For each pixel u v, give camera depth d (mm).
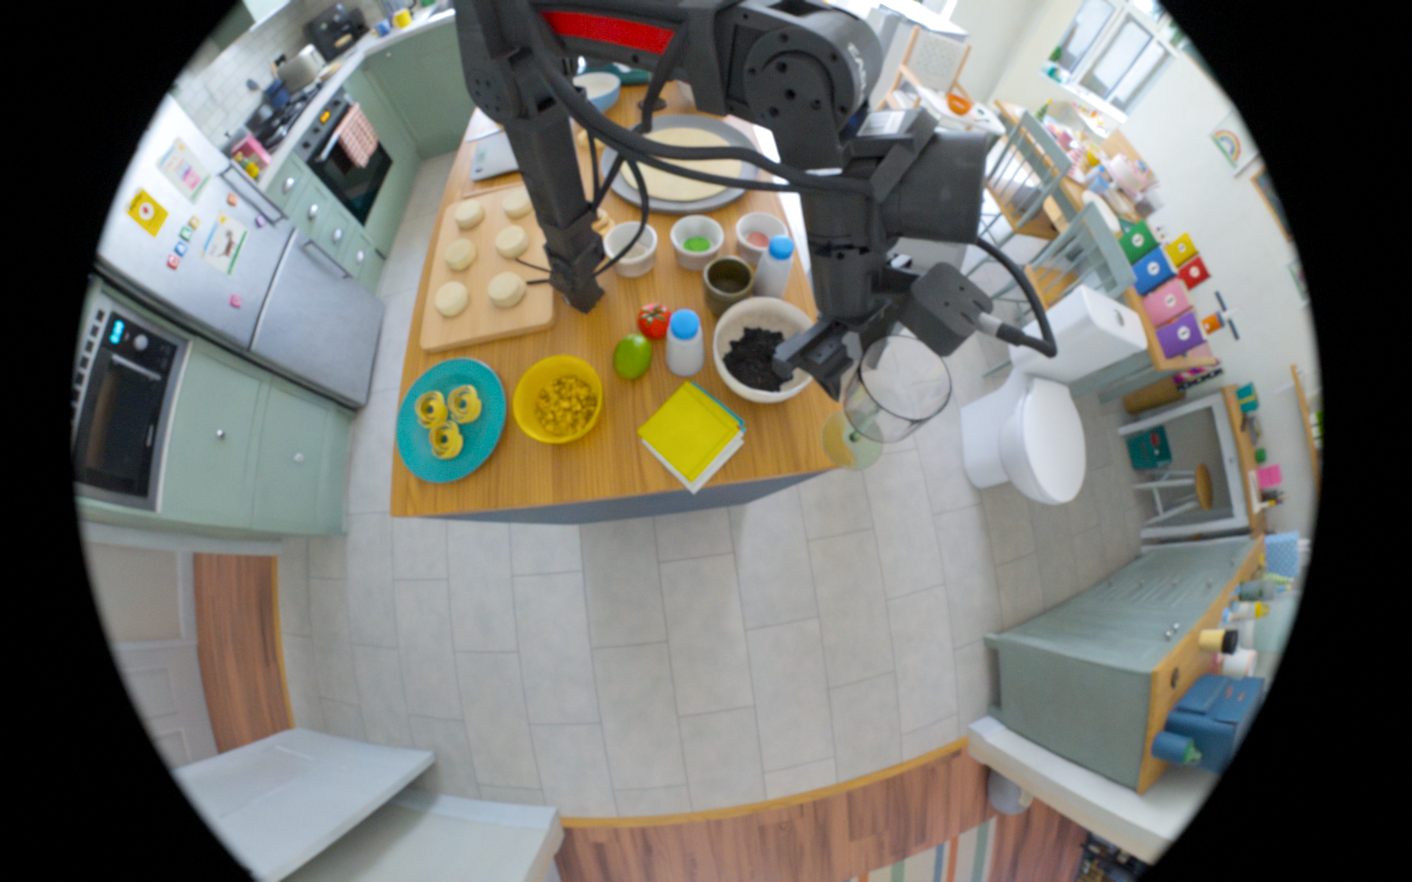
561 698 1176
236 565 1186
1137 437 1427
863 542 1362
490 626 1235
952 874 910
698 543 1349
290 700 1036
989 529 1381
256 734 929
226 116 666
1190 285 892
